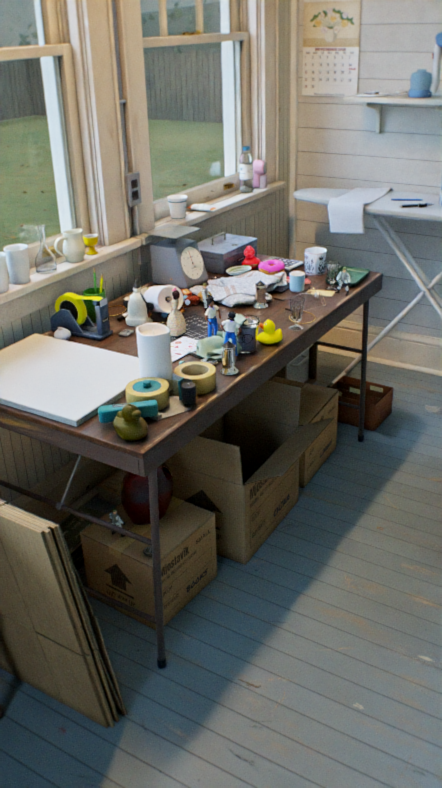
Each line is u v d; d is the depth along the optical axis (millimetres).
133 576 2193
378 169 3516
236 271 2914
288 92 3554
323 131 3587
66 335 2333
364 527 2658
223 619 2274
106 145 2536
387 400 3313
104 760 1844
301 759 1830
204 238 3213
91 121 2477
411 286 3661
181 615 2295
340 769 1800
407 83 3286
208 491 2444
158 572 1968
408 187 3473
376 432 3252
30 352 2246
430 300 3326
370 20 3262
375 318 3837
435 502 2777
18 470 2547
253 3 3178
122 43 2486
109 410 1837
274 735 1896
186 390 1911
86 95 2445
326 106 3529
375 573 2437
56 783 1789
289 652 2146
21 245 2315
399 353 3820
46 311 2495
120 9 2438
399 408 3440
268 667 2099
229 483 2381
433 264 3556
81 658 1765
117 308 2613
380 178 3528
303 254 3915
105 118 2502
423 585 2377
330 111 3528
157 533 1919
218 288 2700
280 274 2776
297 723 1926
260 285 2532
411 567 2457
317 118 3577
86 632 1737
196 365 2062
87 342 2347
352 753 1839
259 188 3465
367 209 3173
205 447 2350
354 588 2377
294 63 3497
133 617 2281
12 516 1585
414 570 2443
